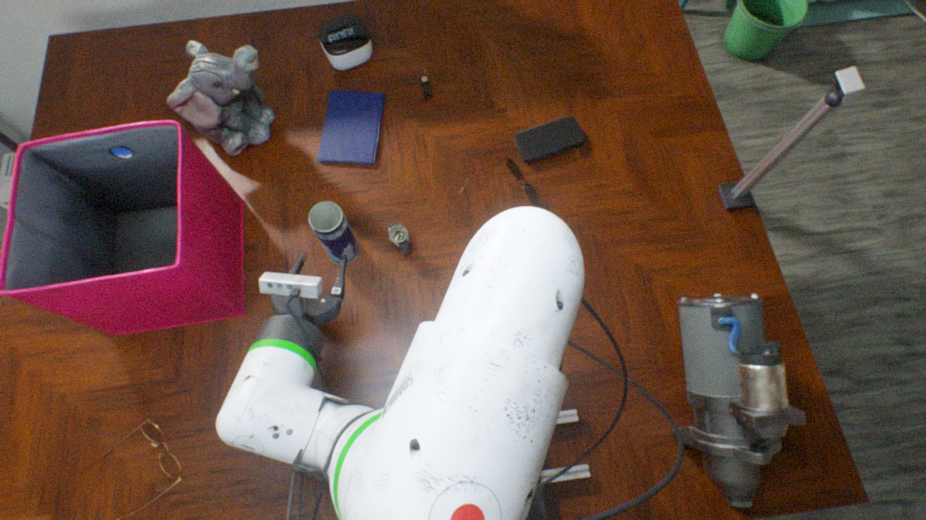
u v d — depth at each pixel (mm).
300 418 718
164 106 1267
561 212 1151
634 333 1054
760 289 1083
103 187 1053
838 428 984
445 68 1296
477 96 1265
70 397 1024
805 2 2104
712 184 1171
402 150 1214
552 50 1311
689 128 1224
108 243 1104
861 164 2087
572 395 1012
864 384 1784
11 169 1616
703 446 886
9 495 962
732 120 2169
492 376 355
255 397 710
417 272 1106
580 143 1196
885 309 1876
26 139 1831
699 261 1106
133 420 1007
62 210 980
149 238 1129
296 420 715
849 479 953
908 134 2134
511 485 345
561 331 397
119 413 1012
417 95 1268
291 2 1465
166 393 1024
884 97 2200
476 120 1240
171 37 1343
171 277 848
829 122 2159
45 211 935
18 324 1078
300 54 1318
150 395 1023
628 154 1202
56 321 1079
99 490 963
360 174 1192
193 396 1021
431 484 332
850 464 962
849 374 1797
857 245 1965
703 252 1114
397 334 1059
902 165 2083
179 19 1466
